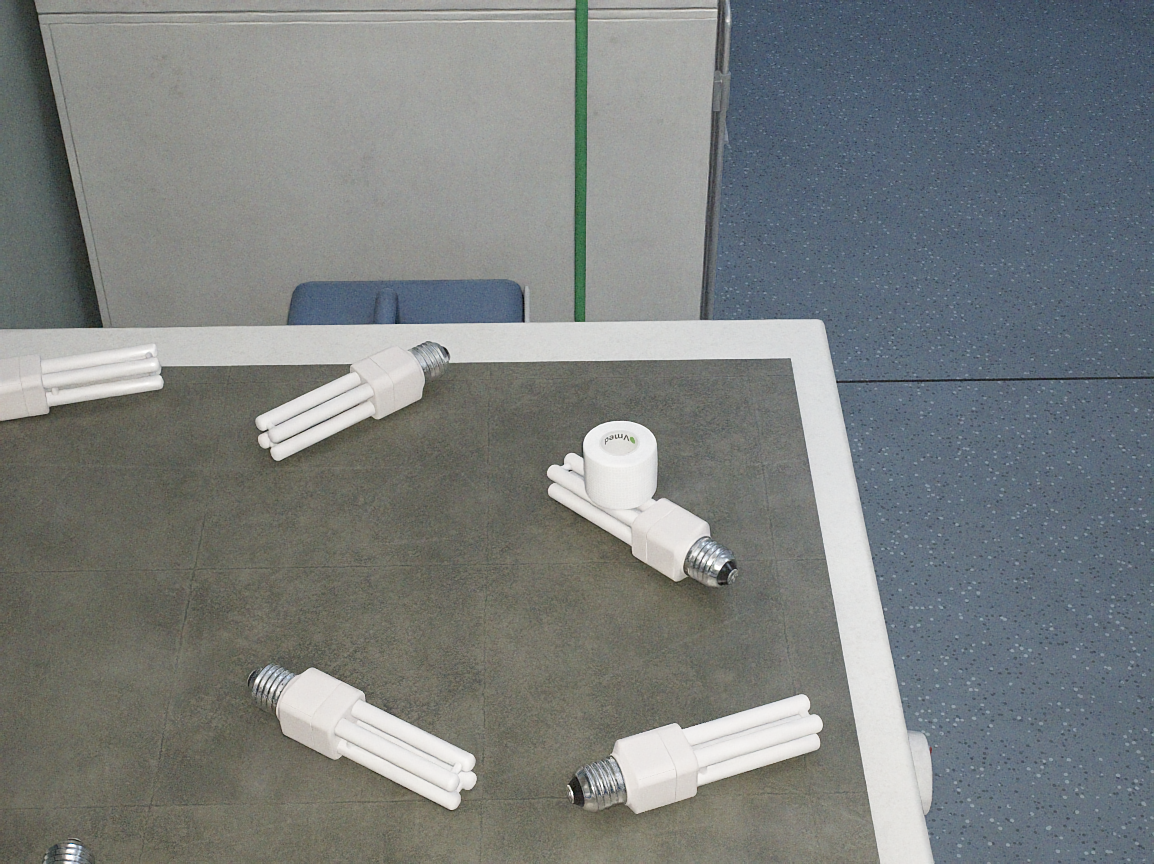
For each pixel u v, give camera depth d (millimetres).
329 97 1914
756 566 1114
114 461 1182
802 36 3553
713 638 1070
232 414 1217
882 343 2842
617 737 1015
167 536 1131
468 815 975
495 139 1953
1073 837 2150
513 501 1156
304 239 2030
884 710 1034
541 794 985
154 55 1876
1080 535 2527
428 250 2045
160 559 1116
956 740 2257
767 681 1046
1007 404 2734
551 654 1060
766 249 3026
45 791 985
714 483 1170
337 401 1184
